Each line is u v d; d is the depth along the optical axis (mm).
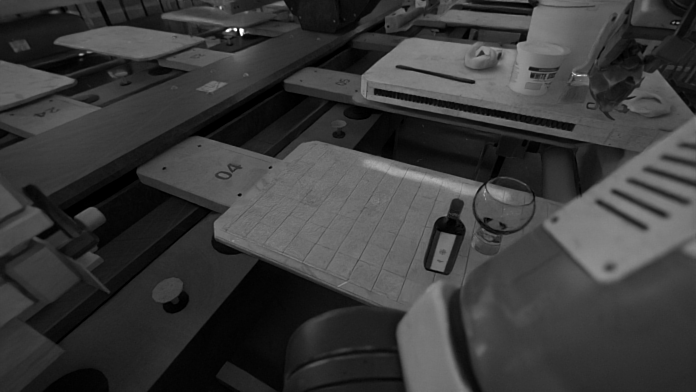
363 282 594
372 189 805
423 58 1241
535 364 110
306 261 631
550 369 108
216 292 674
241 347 1342
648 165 129
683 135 126
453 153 2498
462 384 132
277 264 631
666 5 381
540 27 1008
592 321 104
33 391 530
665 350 97
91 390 527
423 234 687
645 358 99
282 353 1323
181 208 1027
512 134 1033
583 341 104
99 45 1801
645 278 99
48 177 813
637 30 417
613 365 102
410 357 173
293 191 799
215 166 933
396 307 556
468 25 2221
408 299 566
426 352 159
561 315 110
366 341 192
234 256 748
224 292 674
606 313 102
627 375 102
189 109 1118
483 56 1112
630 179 131
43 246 273
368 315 205
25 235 249
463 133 2742
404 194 790
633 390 104
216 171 914
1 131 1199
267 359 1305
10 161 869
